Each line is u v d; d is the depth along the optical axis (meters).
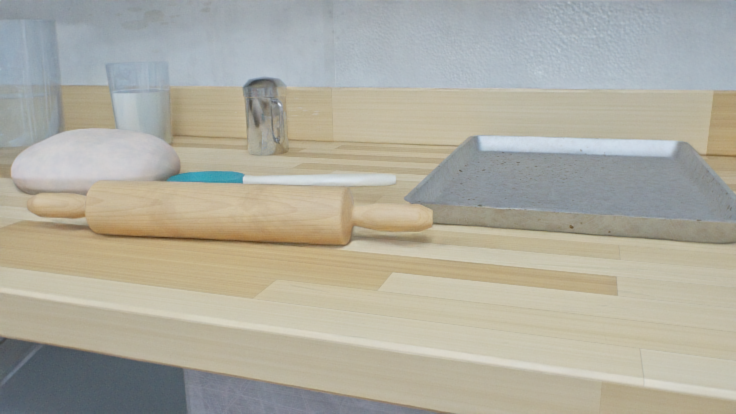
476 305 0.472
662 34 1.017
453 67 1.138
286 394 0.495
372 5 1.158
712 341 0.411
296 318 0.457
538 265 0.550
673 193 0.771
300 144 1.179
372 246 0.608
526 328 0.434
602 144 1.012
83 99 1.361
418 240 0.622
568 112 1.046
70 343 0.511
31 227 0.693
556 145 1.033
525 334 0.426
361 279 0.527
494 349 0.407
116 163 0.815
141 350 0.488
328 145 1.163
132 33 1.339
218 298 0.495
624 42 1.038
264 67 1.259
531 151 1.045
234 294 0.502
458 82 1.142
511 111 1.075
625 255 0.569
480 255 0.577
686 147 0.937
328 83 1.222
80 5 1.364
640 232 0.609
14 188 0.877
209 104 1.263
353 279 0.527
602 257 0.566
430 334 0.429
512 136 1.055
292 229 0.596
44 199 0.661
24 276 0.550
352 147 1.137
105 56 1.375
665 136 1.007
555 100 1.048
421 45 1.147
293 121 1.213
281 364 0.447
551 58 1.080
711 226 0.584
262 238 0.612
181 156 1.086
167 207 0.617
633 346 0.407
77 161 0.808
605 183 0.828
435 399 0.414
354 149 1.117
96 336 0.499
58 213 0.659
